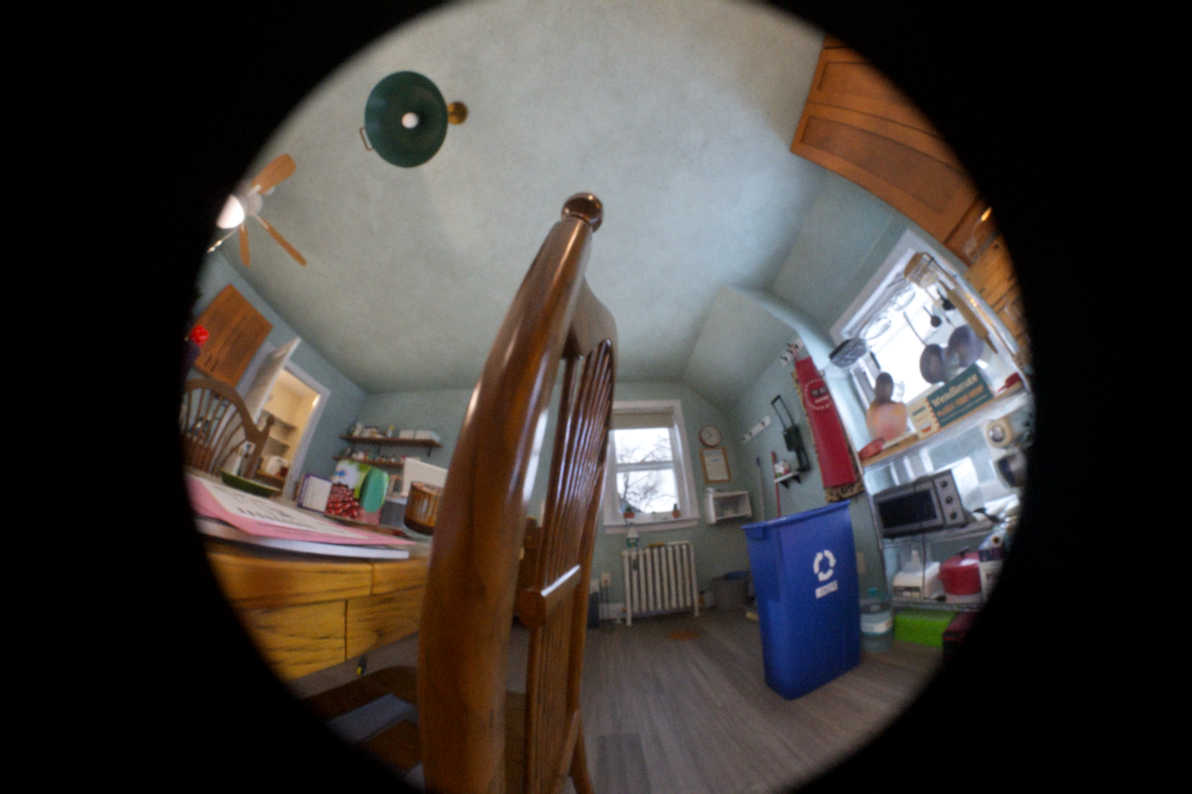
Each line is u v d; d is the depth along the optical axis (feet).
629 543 6.436
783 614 2.043
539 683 0.478
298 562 0.230
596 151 3.164
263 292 3.537
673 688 2.340
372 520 1.126
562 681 0.731
